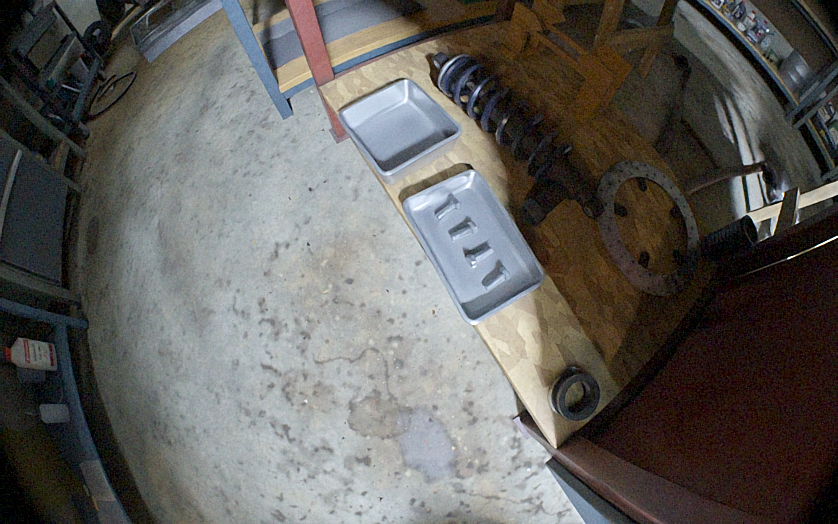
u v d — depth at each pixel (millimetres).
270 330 605
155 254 659
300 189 705
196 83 870
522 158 482
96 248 668
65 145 644
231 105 811
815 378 93
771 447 99
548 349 405
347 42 714
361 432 543
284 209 690
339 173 716
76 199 741
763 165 538
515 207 470
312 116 776
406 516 483
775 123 901
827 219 155
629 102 810
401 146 502
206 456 504
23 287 331
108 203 721
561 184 423
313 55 481
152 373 559
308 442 533
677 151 755
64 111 605
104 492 310
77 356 546
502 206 438
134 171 755
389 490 503
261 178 718
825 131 615
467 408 558
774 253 288
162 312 610
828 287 130
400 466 521
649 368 403
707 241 433
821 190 324
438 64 510
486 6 779
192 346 587
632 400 388
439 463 523
